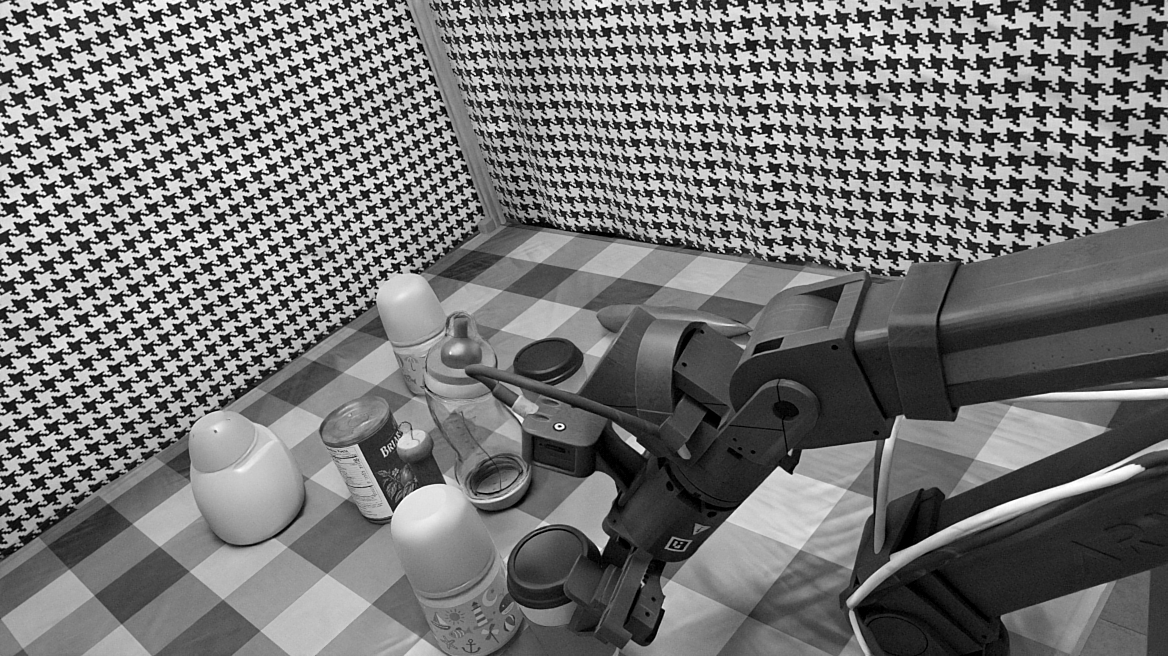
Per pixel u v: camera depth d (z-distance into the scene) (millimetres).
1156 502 406
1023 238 868
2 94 938
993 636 486
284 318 1201
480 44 1237
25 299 984
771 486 775
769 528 736
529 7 1134
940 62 826
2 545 1010
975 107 824
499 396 563
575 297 1146
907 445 770
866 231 977
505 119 1291
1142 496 408
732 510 532
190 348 1122
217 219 1116
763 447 468
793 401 443
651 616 537
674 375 485
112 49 1002
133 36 1017
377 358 1157
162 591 886
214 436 868
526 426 551
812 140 962
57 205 990
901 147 900
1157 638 954
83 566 958
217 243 1121
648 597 545
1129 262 368
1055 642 587
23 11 940
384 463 847
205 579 883
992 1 767
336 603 804
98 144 1013
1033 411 763
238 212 1136
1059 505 416
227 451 871
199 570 897
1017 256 412
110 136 1020
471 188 1389
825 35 883
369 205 1265
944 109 848
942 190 897
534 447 554
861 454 777
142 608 873
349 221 1250
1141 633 1344
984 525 442
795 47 914
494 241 1358
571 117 1195
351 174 1238
